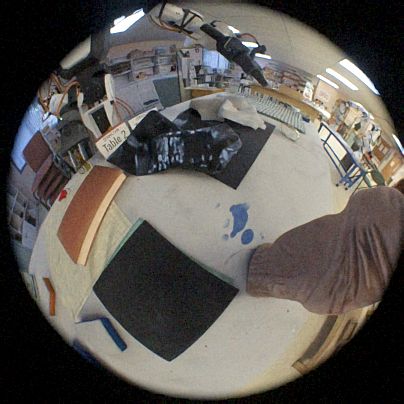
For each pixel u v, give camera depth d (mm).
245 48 148
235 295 128
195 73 2737
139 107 2374
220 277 145
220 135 261
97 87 192
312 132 430
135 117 302
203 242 173
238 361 61
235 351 76
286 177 241
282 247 90
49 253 110
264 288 101
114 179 202
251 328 99
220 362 62
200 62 2679
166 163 228
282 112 501
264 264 110
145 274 138
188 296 127
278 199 211
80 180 241
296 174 248
